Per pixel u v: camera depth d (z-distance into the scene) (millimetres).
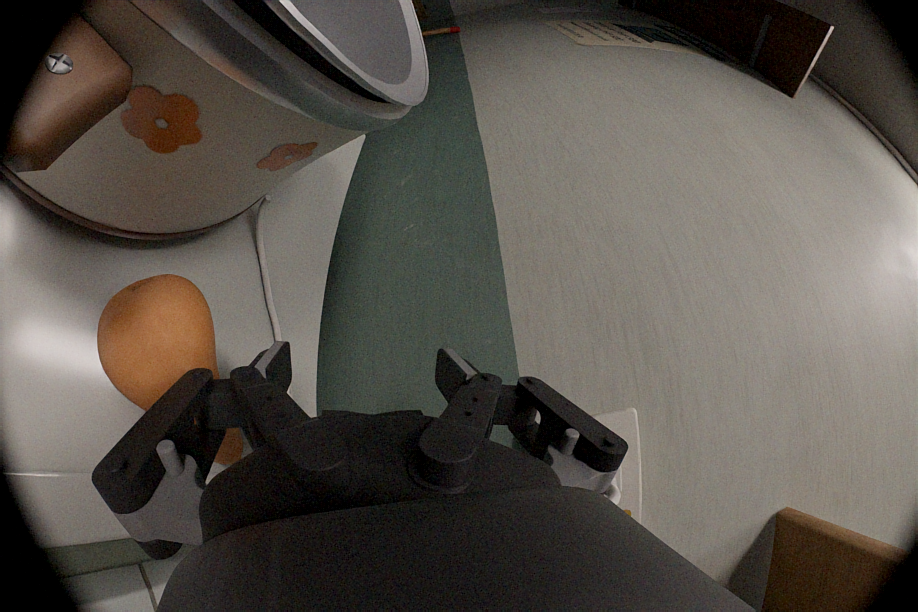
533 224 251
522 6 773
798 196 163
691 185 219
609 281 213
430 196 300
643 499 144
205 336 75
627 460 140
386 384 233
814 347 118
